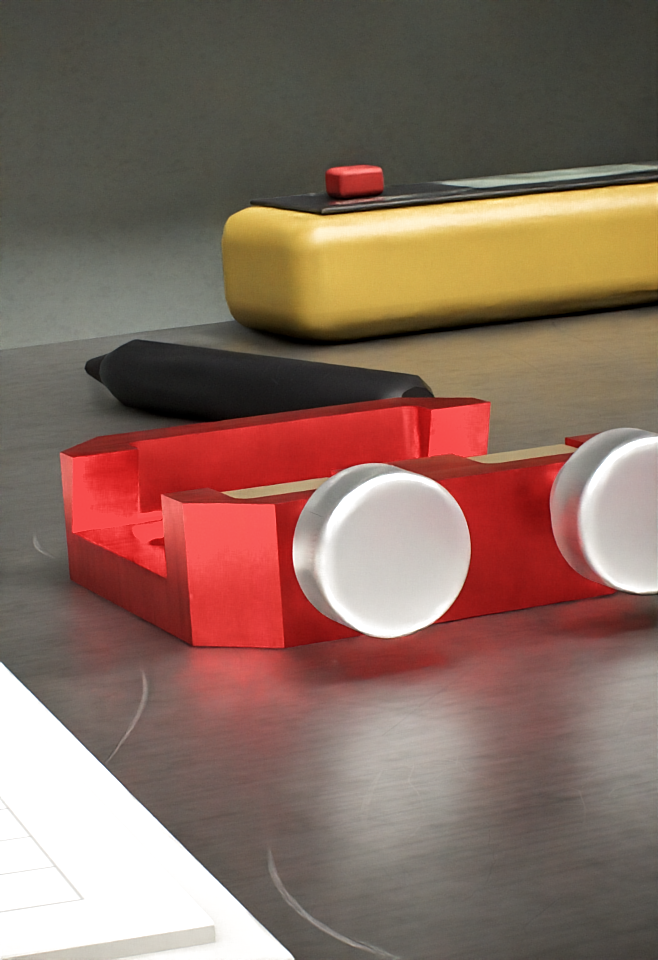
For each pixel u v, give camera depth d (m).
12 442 0.647
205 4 0.849
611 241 0.794
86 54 0.835
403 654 0.427
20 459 0.623
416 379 0.598
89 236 0.843
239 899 0.319
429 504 0.410
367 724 0.389
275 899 0.319
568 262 0.790
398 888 0.320
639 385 0.668
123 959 0.291
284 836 0.342
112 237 0.846
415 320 0.775
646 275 0.800
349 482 0.411
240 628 0.437
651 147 0.923
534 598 0.451
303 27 0.864
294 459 0.509
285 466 0.508
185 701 0.408
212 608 0.438
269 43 0.860
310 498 0.414
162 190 0.851
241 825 0.347
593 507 0.421
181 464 0.501
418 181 0.888
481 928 0.304
